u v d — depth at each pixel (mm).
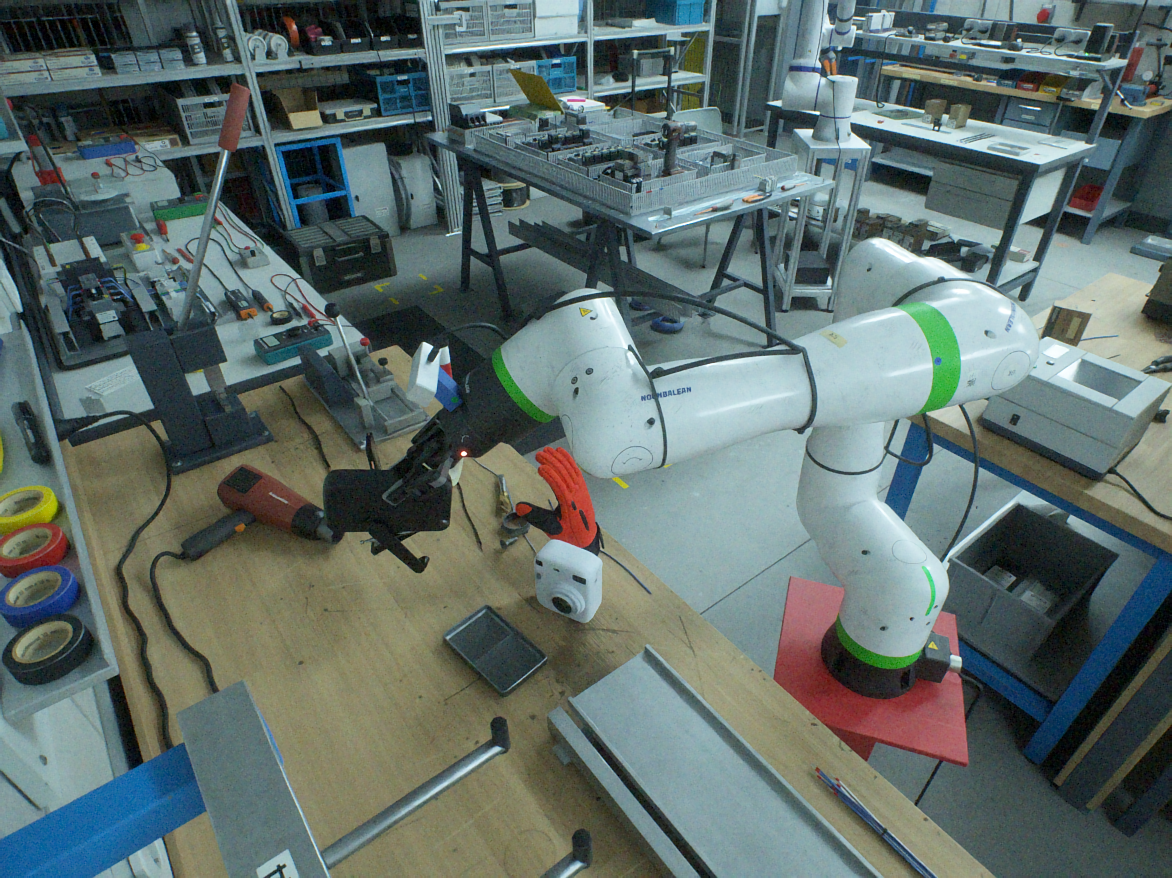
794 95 3497
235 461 1425
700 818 825
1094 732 1643
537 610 1124
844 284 922
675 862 782
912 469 1809
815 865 784
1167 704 1479
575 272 4465
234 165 4644
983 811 1758
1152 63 4817
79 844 275
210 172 4577
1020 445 1581
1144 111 4394
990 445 1581
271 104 4620
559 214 5356
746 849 797
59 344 1811
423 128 4957
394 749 932
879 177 6255
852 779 905
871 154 5987
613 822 859
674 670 977
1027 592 2047
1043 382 1478
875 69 6172
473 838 842
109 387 1639
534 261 4604
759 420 701
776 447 2985
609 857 826
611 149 3036
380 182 4702
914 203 5671
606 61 6216
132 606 1120
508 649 1059
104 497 1332
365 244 4174
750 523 2603
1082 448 1465
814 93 3467
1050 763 1861
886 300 836
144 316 1860
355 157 4527
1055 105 4791
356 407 1492
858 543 1046
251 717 309
